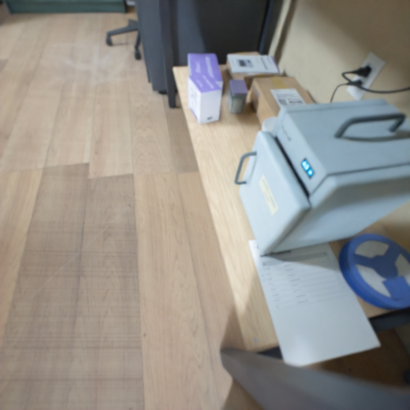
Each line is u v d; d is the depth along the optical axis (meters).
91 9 1.843
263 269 0.518
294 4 0.897
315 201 0.341
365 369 0.606
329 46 0.757
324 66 0.793
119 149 1.008
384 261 0.511
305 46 0.872
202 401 0.549
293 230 0.423
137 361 0.586
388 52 0.575
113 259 0.731
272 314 0.466
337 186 0.301
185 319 0.647
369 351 0.630
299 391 0.152
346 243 0.557
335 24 0.720
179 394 0.554
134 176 0.927
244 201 0.579
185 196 0.887
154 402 0.543
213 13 0.987
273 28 0.965
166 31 0.892
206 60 0.929
